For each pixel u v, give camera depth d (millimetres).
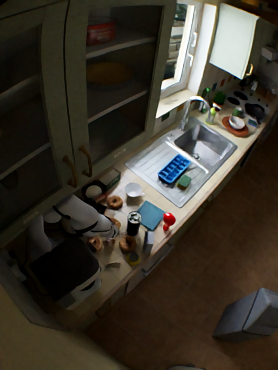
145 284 2060
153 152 1744
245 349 1618
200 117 2058
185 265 2195
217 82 2134
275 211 2650
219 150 2006
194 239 2363
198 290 2053
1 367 140
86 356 719
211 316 1898
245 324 1290
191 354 1654
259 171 3019
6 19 241
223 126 2021
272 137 3543
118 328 1795
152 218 1411
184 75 1854
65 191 823
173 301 1980
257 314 1222
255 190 2813
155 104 916
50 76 478
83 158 788
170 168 1661
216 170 1691
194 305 1964
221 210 2594
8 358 166
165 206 1480
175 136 1862
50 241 1185
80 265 897
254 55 1481
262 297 1323
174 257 2236
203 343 1728
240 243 2368
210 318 1886
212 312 1923
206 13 1289
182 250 2284
